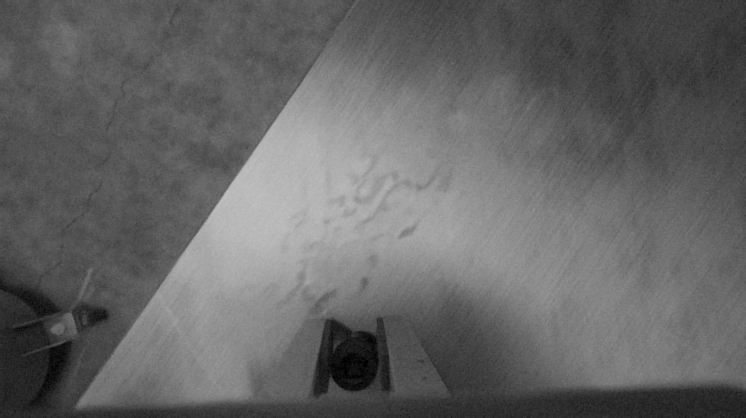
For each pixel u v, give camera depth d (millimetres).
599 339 172
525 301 173
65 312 924
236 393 172
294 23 1040
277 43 1038
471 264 173
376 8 177
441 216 174
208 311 173
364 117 175
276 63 1037
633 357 172
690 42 176
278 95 1034
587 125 175
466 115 175
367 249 174
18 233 1026
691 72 176
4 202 1028
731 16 176
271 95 1034
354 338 146
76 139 1032
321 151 175
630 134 175
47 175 1030
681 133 175
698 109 175
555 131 175
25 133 1033
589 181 174
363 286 172
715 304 173
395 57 176
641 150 175
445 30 176
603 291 173
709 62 176
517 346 172
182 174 1029
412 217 174
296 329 173
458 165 175
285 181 175
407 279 173
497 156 175
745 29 176
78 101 1036
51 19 1042
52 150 1031
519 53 176
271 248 174
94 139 1032
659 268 173
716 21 176
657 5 176
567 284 173
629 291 173
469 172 175
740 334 172
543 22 176
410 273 173
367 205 174
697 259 173
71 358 1016
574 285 173
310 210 174
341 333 173
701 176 174
